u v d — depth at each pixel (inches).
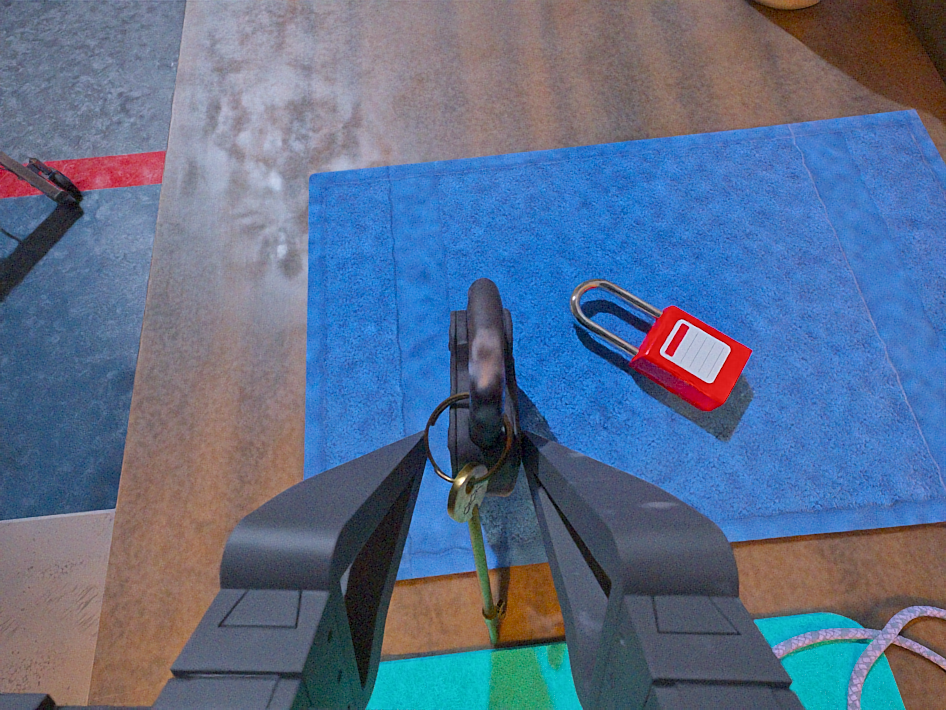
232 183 10.08
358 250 9.26
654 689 2.13
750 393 8.13
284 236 9.60
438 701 6.75
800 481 7.62
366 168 9.94
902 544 7.43
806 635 6.83
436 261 9.14
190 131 10.59
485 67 11.07
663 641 2.31
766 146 9.91
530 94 10.76
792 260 8.99
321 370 8.43
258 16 11.81
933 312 8.57
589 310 8.72
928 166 9.65
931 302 8.63
